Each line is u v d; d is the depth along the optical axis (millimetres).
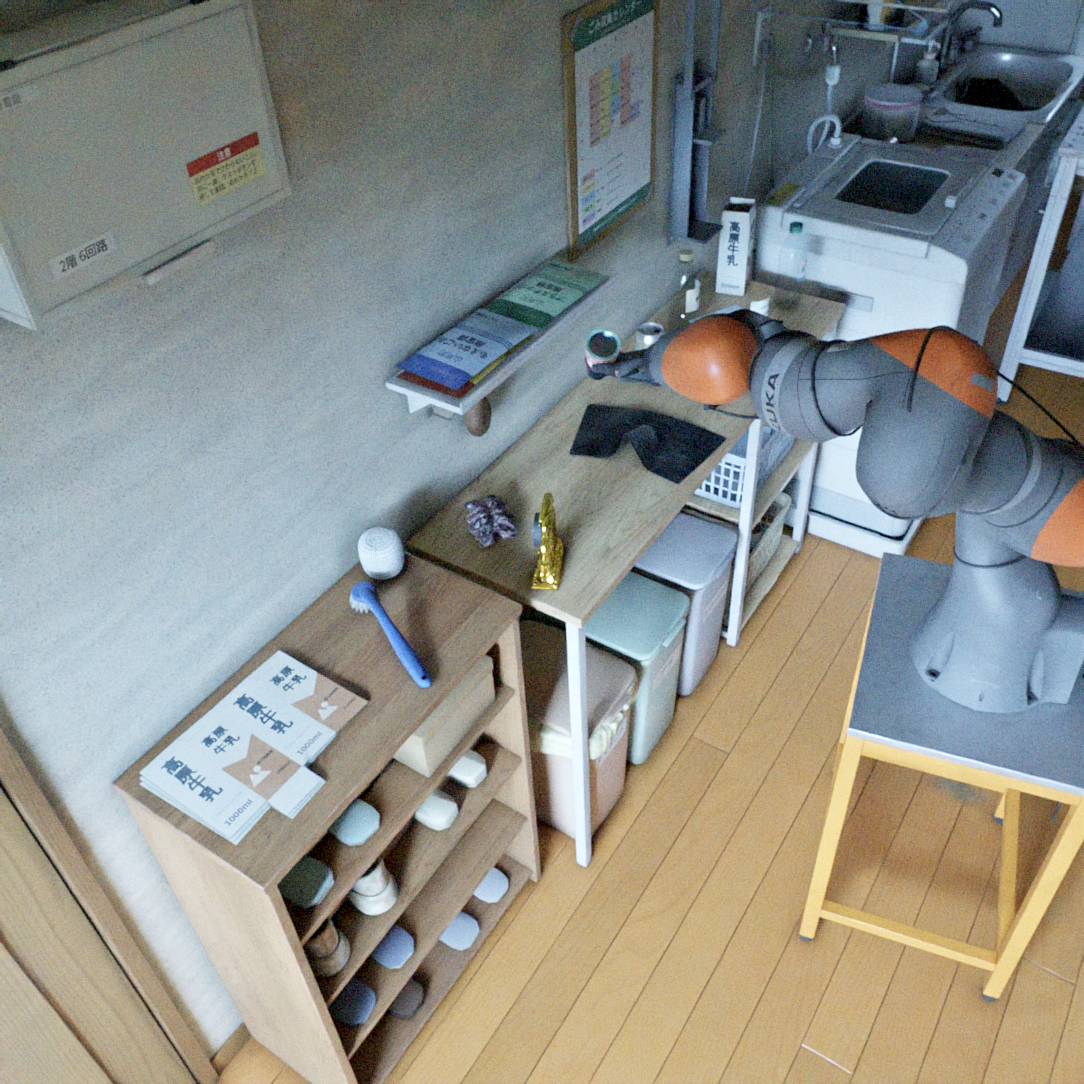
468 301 1847
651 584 2362
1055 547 1444
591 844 2339
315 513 1682
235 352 1419
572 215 2034
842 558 3001
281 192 1267
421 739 1640
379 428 1751
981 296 2715
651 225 2357
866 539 2976
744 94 2546
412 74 1530
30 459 1206
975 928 2147
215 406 1421
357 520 1785
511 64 1722
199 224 1180
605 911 2216
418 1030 2000
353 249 1549
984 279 2664
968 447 1197
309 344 1538
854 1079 1938
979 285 2629
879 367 1253
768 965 2110
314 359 1558
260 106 1197
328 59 1384
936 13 3432
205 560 1505
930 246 2420
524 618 2486
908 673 1770
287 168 1387
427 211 1666
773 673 2689
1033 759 1627
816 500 3048
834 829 1870
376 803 1680
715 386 1495
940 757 1651
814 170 2749
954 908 2182
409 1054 2012
